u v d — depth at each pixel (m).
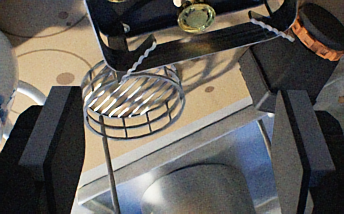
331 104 0.559
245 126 0.558
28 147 0.117
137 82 0.478
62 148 0.123
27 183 0.105
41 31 0.411
